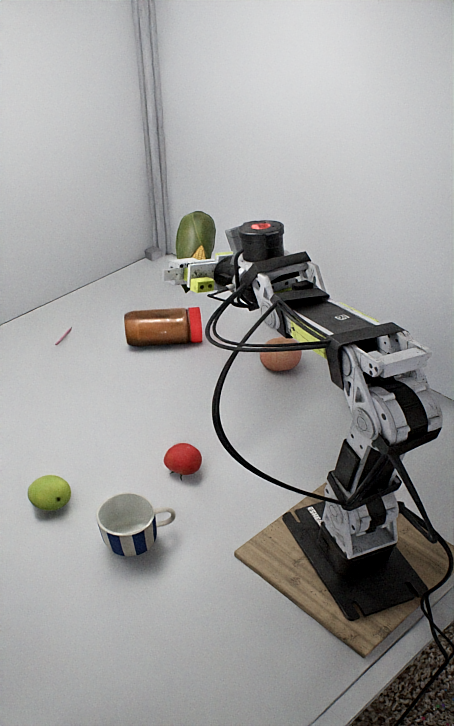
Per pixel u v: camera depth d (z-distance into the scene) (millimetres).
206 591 1050
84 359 1443
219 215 1500
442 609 1020
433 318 1239
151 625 1013
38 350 1468
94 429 1298
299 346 792
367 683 946
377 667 961
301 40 1093
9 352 1466
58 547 1114
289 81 1156
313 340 845
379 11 974
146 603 1038
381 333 784
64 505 1144
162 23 1284
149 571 1077
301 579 1041
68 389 1379
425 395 766
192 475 1212
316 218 1299
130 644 993
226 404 1336
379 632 977
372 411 767
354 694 936
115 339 1487
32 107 1265
